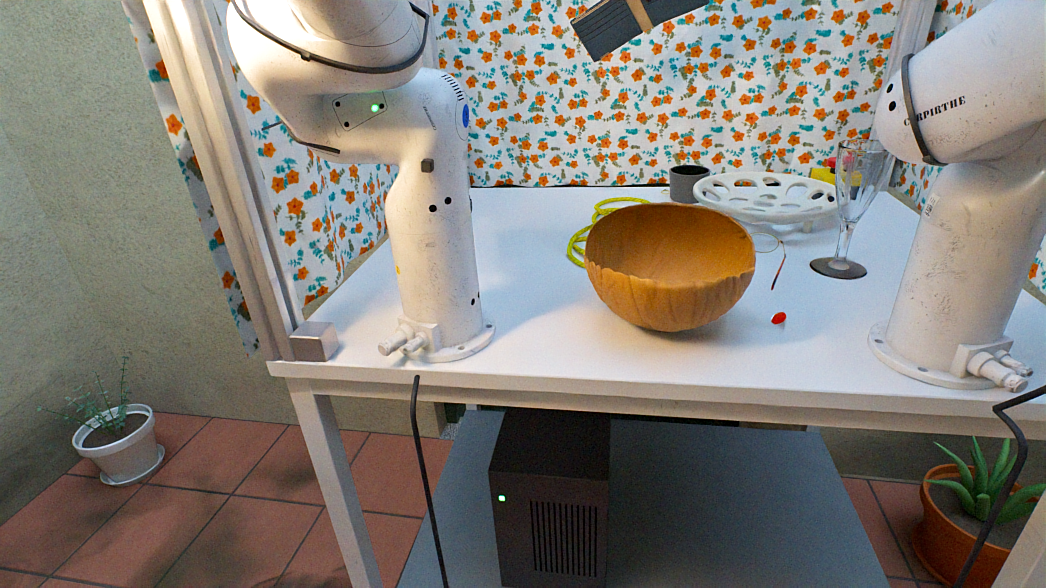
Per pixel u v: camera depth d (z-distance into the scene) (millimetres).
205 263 1569
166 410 1914
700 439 1344
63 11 1290
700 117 1098
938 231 506
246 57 438
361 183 898
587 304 723
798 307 686
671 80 1085
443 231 567
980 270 490
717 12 1008
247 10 423
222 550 1398
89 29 1299
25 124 1460
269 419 1834
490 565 1070
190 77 503
